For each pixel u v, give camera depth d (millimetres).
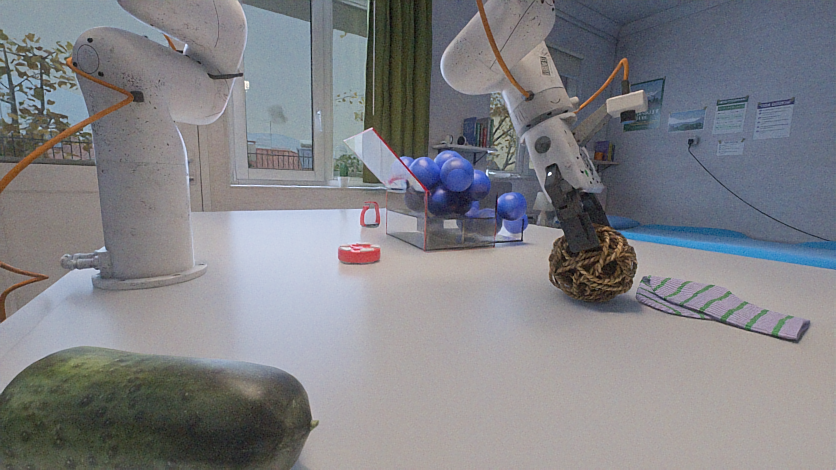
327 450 175
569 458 175
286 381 159
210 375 149
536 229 1089
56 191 1547
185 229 457
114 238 410
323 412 203
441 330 321
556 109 415
